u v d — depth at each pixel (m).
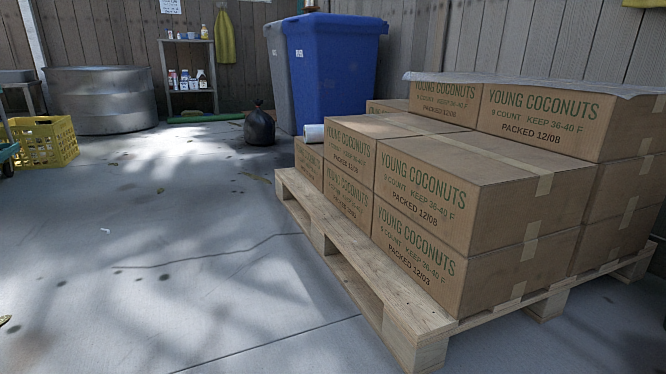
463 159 0.840
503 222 0.742
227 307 1.018
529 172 0.759
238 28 3.913
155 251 1.290
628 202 0.947
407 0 2.288
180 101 3.924
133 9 3.452
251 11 3.908
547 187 0.764
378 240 1.081
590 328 0.967
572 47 1.380
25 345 0.865
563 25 1.400
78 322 0.945
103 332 0.915
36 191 1.796
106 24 3.403
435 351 0.798
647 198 0.990
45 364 0.815
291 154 2.551
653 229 1.209
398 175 0.931
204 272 1.176
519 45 1.593
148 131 3.160
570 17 1.371
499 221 0.735
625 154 0.872
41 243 1.321
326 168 1.401
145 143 2.758
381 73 2.693
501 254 0.773
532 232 0.801
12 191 1.789
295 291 1.094
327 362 0.845
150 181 1.970
